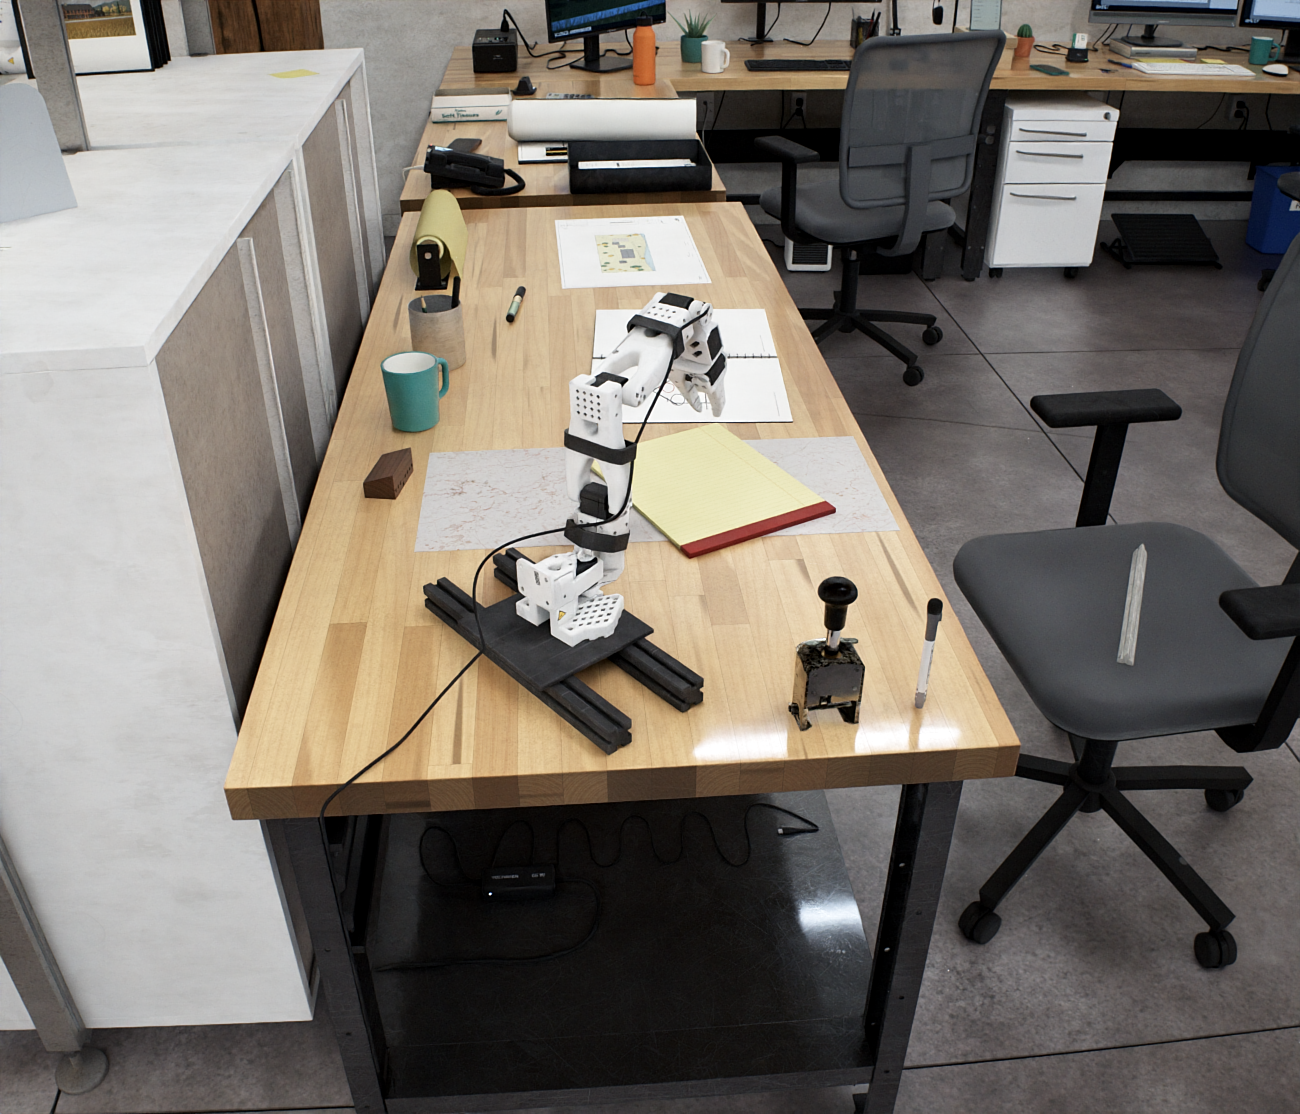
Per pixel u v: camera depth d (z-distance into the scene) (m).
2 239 1.393
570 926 1.662
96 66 2.307
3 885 1.419
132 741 1.353
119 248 1.350
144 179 1.609
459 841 1.800
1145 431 3.364
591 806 1.863
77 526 1.197
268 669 1.240
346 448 1.662
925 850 1.259
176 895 1.494
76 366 1.105
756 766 1.123
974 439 3.321
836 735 1.149
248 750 1.133
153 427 1.145
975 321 4.074
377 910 1.918
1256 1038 1.689
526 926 1.662
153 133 1.850
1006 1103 1.615
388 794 1.108
